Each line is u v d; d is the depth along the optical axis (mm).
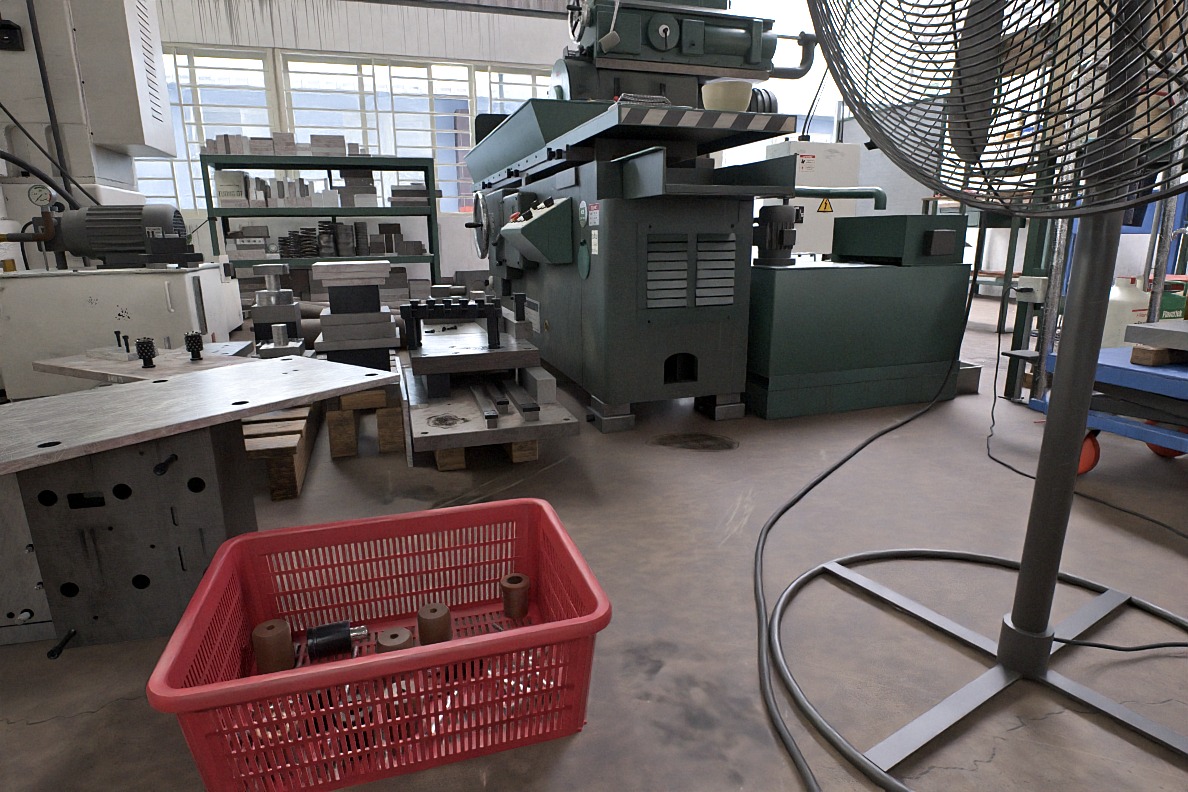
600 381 1973
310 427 1831
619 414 1982
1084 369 748
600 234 1858
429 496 1498
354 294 1798
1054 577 816
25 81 2510
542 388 1659
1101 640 935
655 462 1706
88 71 2587
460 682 701
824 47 938
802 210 4550
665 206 1849
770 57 3561
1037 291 2134
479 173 3994
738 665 897
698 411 2180
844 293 2058
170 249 2182
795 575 1133
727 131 2212
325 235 4913
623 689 853
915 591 1076
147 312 2156
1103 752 731
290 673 630
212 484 936
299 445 1510
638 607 1042
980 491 1487
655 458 1736
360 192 4981
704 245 1908
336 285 1765
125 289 2120
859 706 815
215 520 949
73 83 2561
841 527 1315
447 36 5377
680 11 3322
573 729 774
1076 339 746
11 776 712
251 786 665
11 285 2018
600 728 785
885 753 719
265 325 2316
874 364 2162
